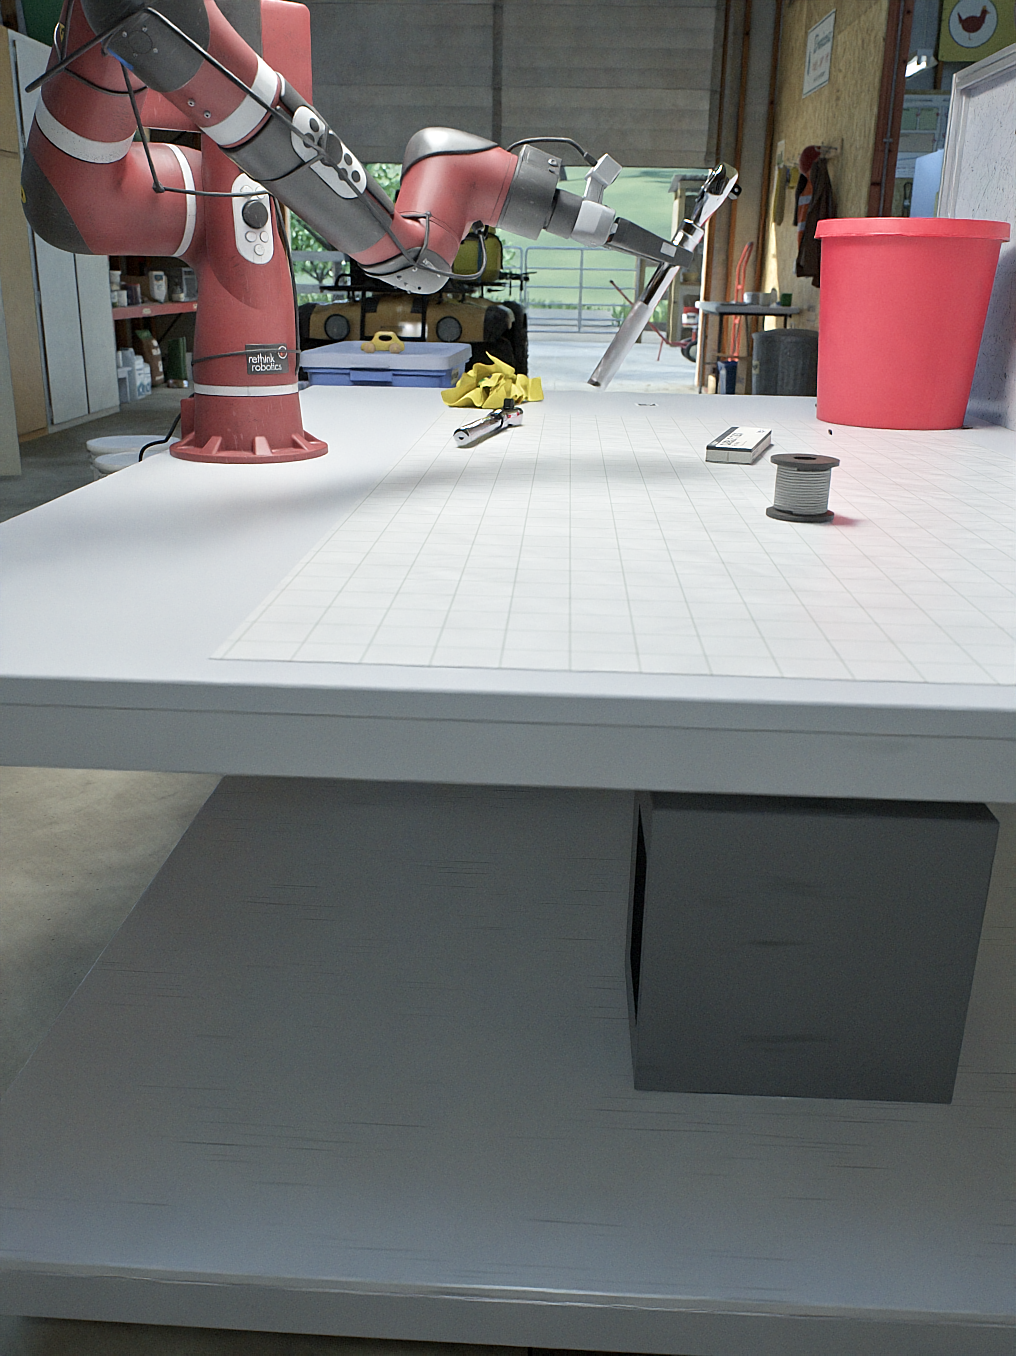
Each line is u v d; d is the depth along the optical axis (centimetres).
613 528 115.4
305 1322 88.7
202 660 74.8
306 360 326.0
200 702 71.5
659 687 71.5
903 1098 106.6
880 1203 95.1
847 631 83.2
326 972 125.2
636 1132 102.6
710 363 963.0
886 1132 103.1
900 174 989.1
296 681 71.4
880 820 97.8
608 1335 87.6
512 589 92.6
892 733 69.9
